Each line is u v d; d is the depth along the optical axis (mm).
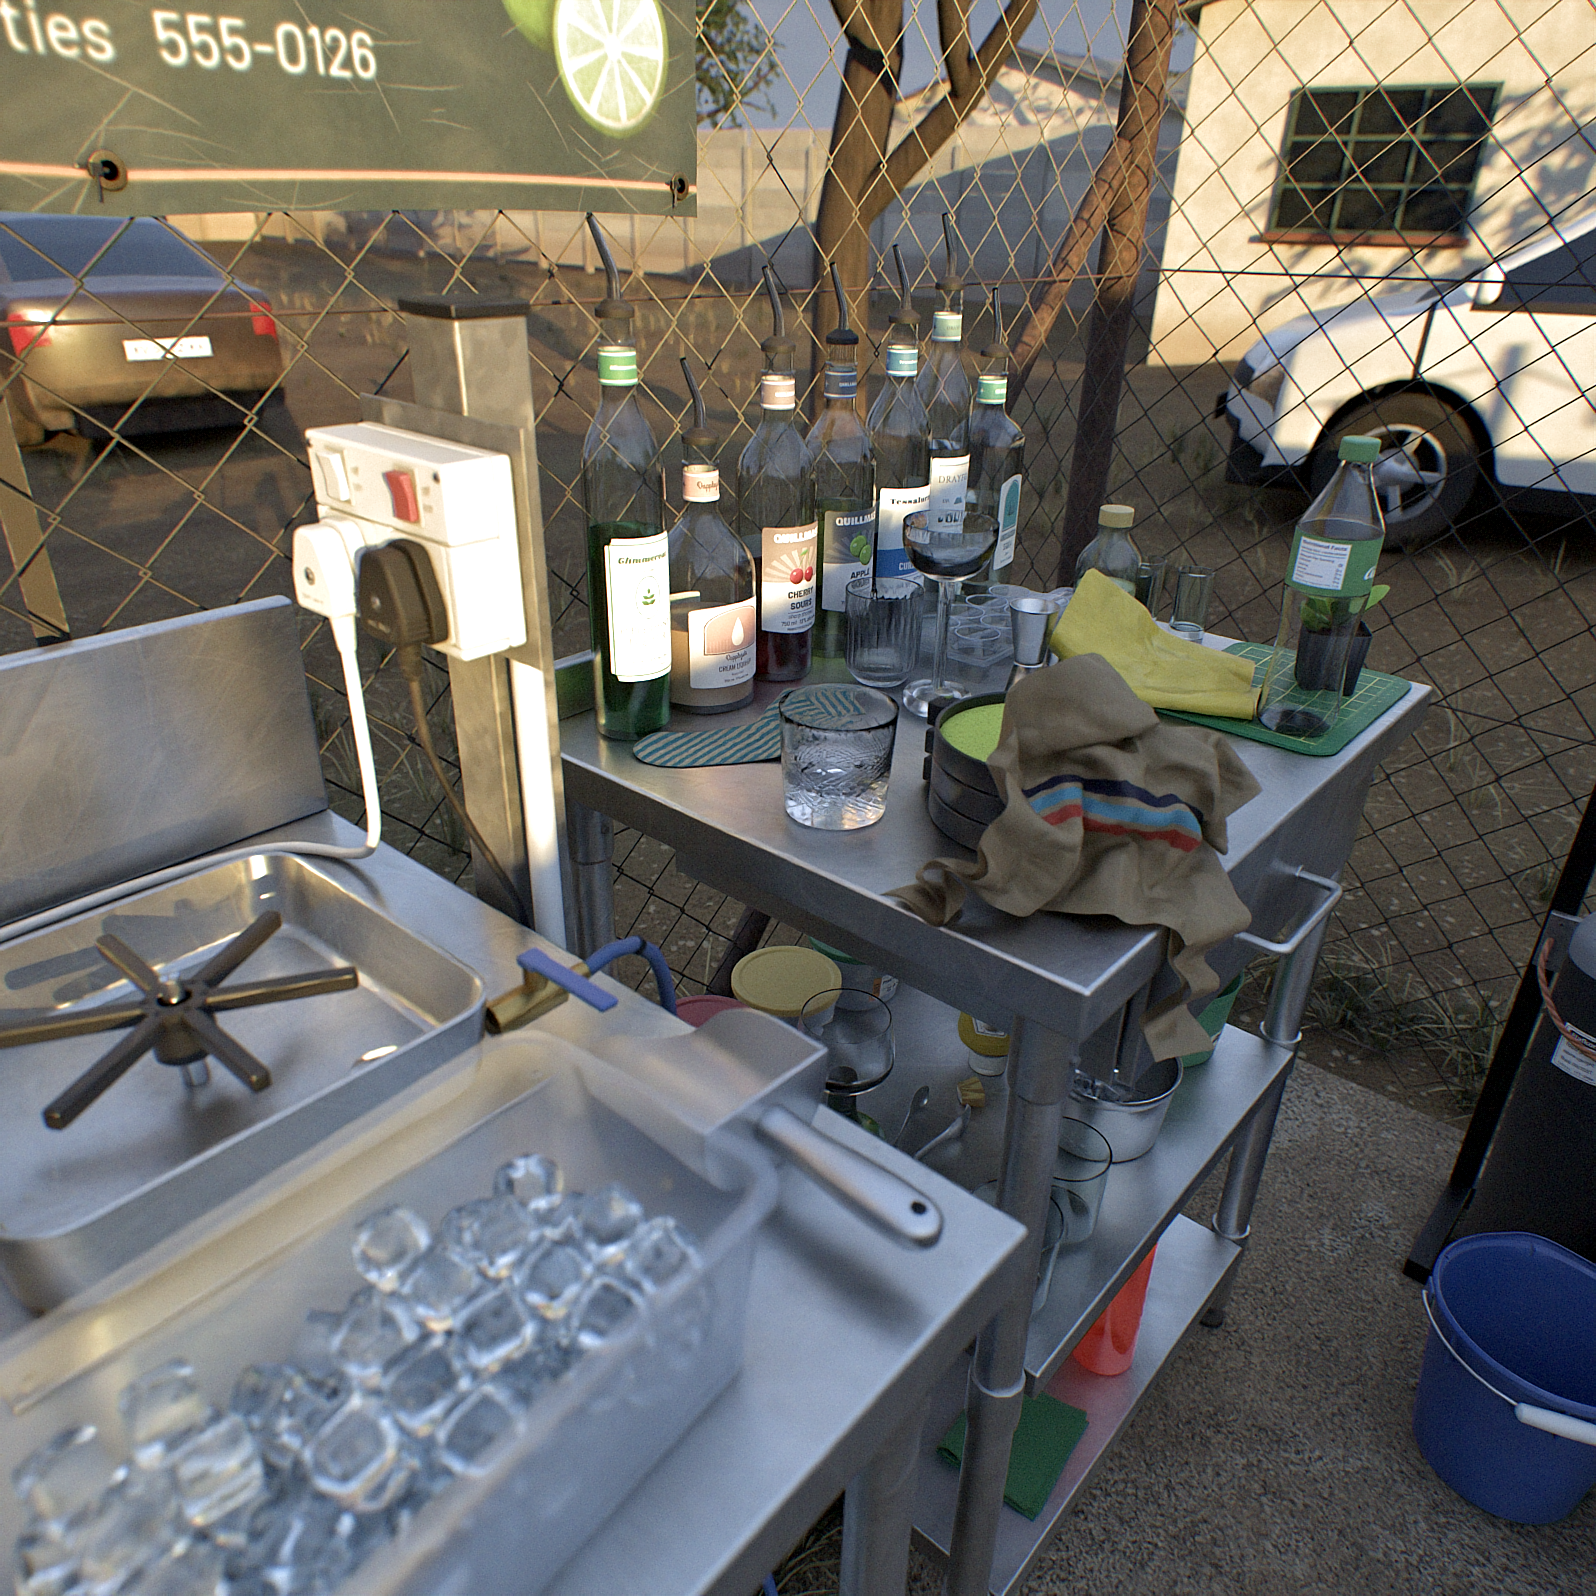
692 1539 440
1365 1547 1312
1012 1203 852
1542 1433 1255
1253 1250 1669
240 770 871
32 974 675
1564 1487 1294
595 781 969
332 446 695
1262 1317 1571
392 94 847
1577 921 1518
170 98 755
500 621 692
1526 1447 1275
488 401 692
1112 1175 1156
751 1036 642
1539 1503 1314
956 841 870
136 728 806
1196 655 1146
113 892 812
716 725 1048
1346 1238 1693
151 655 798
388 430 716
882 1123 1213
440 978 670
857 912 817
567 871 863
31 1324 513
